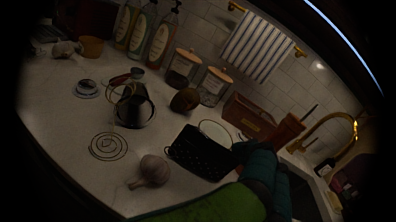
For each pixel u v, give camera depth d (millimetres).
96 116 247
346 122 546
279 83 572
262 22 425
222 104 647
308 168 594
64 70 283
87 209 570
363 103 470
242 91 633
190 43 591
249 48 477
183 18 547
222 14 506
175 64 473
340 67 467
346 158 558
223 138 413
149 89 429
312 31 436
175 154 255
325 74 493
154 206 181
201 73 643
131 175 201
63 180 377
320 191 467
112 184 174
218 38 554
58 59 297
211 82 480
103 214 398
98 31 482
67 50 300
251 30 444
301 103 581
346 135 573
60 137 174
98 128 231
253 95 628
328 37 379
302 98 570
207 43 575
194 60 462
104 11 444
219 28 534
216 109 567
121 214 150
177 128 352
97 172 174
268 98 615
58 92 229
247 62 500
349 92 484
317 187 489
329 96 526
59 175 379
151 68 565
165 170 194
